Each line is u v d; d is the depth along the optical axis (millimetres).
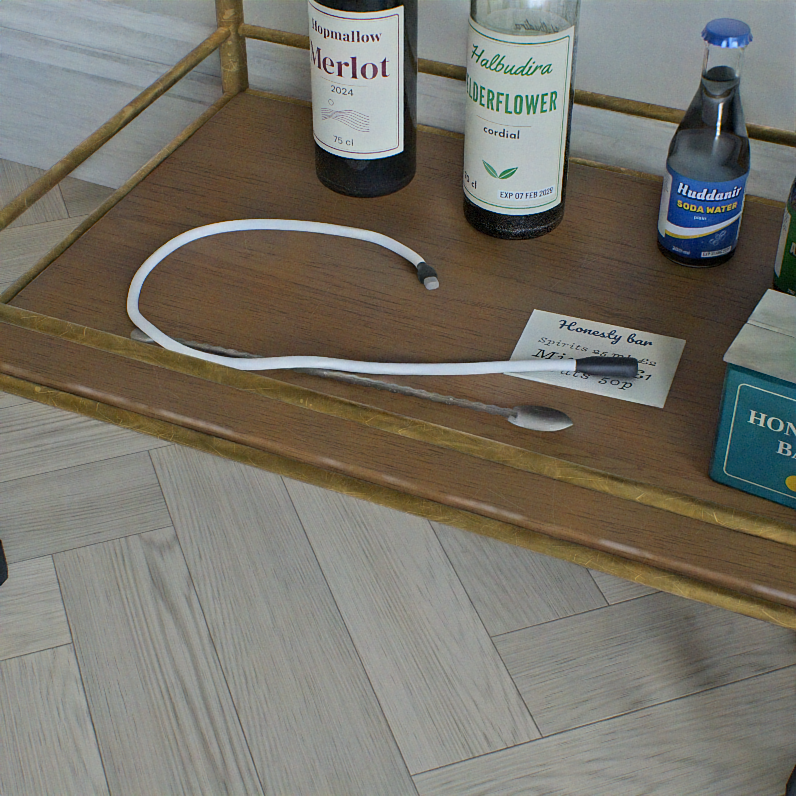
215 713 978
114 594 1061
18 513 1125
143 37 1365
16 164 1522
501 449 793
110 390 920
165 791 931
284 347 953
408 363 929
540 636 1030
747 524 752
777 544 815
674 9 1137
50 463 1169
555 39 952
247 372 845
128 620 1042
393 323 973
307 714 978
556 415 894
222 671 1006
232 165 1128
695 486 851
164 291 1001
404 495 848
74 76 1423
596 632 1032
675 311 983
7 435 1195
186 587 1066
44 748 957
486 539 1103
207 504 1132
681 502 762
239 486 1148
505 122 987
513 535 825
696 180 976
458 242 1046
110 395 916
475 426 893
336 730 968
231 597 1058
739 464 835
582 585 1067
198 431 900
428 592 1062
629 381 922
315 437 885
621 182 1108
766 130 1058
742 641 1026
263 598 1057
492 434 887
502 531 828
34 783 936
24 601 1056
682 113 1077
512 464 792
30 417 1212
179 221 1068
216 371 846
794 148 1160
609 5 1159
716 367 936
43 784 935
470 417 899
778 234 1054
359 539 1103
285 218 1071
